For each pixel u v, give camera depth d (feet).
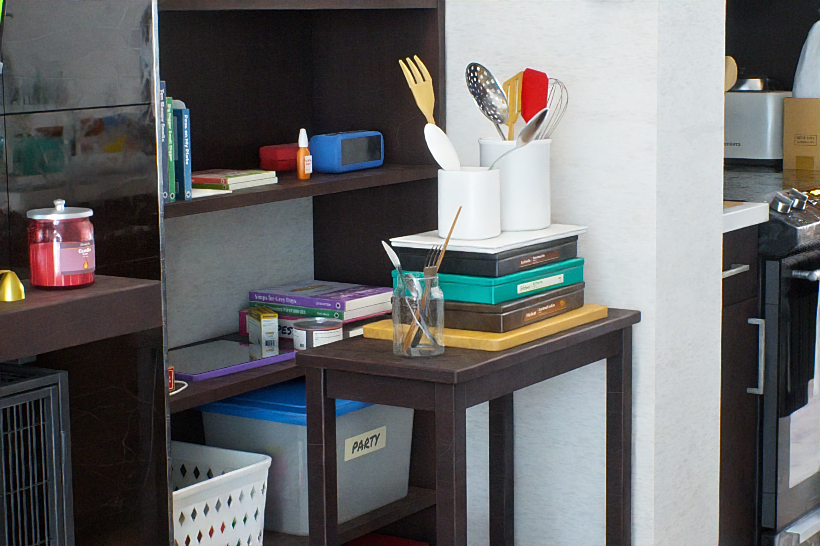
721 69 10.988
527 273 9.584
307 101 11.377
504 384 9.252
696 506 11.125
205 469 10.162
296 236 11.432
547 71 10.623
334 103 11.344
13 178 7.634
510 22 10.718
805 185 13.555
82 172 7.982
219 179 9.617
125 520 8.379
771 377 12.692
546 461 10.965
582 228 10.048
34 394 7.250
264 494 9.857
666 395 10.643
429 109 9.636
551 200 10.718
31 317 7.001
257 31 10.905
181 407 9.100
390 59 11.072
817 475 13.396
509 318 9.392
